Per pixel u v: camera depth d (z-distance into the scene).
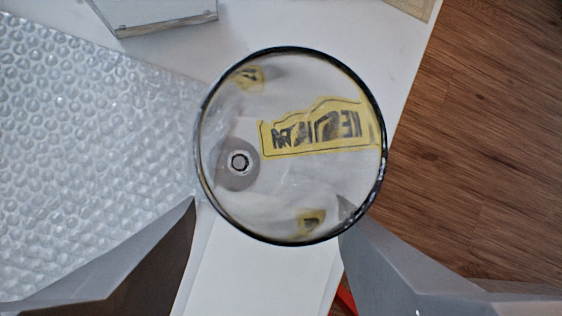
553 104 1.233
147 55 0.286
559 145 1.231
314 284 0.305
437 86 1.146
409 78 0.332
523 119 1.206
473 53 1.178
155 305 0.091
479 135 1.170
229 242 0.292
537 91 1.222
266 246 0.298
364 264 0.098
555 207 1.217
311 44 0.314
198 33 0.295
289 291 0.301
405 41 0.333
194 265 0.287
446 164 1.141
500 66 1.197
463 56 1.170
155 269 0.089
